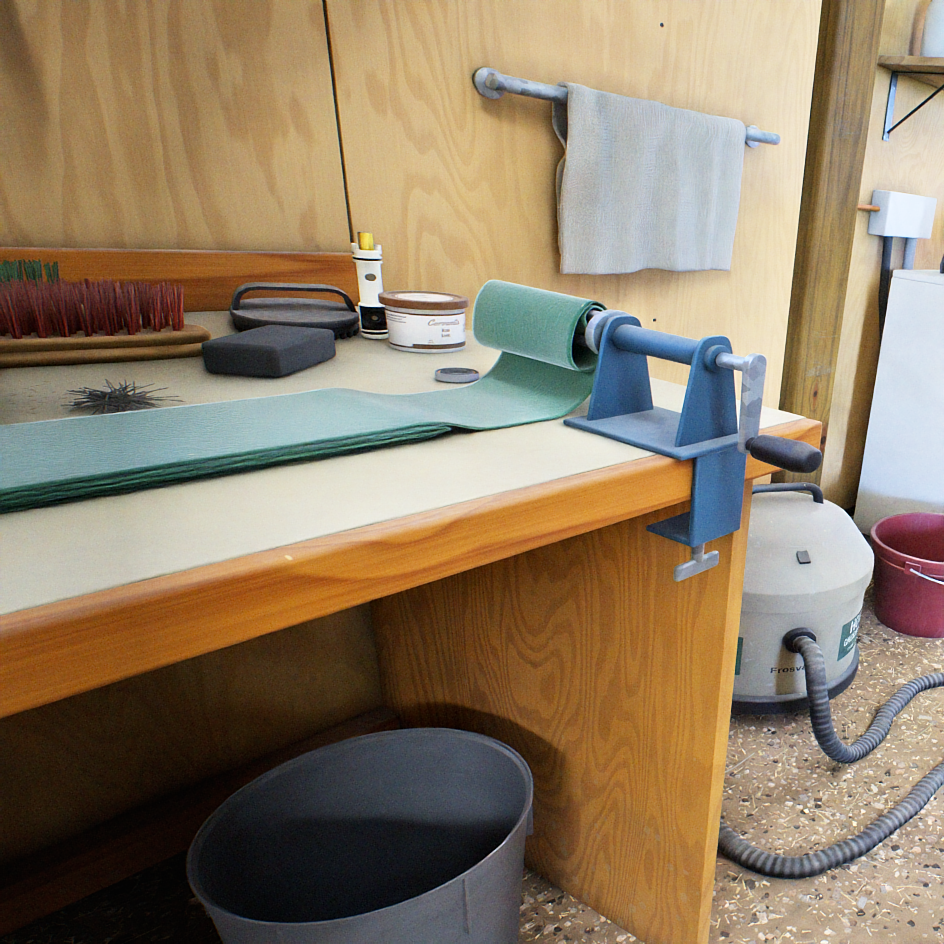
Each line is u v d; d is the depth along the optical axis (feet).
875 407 6.715
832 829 3.997
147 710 2.960
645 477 1.721
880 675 5.355
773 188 4.749
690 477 1.843
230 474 1.429
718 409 1.881
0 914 2.686
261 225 2.733
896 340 6.434
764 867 3.627
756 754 4.463
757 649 4.414
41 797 2.781
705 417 1.853
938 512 6.725
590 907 3.396
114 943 3.030
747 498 2.339
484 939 2.654
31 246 2.298
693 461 1.832
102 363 1.970
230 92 2.544
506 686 3.192
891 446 6.754
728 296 4.752
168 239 2.543
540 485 1.548
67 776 2.823
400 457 1.603
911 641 5.822
